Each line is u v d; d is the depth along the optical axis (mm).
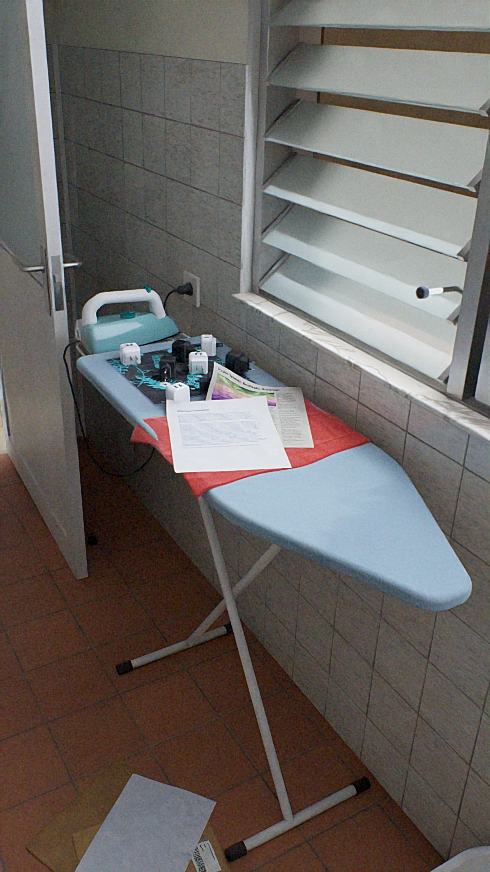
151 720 2024
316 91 1832
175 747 1951
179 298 2270
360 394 1610
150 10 2051
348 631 1849
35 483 2817
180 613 2395
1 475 3088
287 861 1692
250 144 1801
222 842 1727
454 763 1599
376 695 1802
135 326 1985
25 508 2885
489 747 1493
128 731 1990
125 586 2502
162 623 2353
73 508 2388
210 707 2068
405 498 1365
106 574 2554
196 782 1862
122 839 1715
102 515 2859
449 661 1543
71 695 2091
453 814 1640
